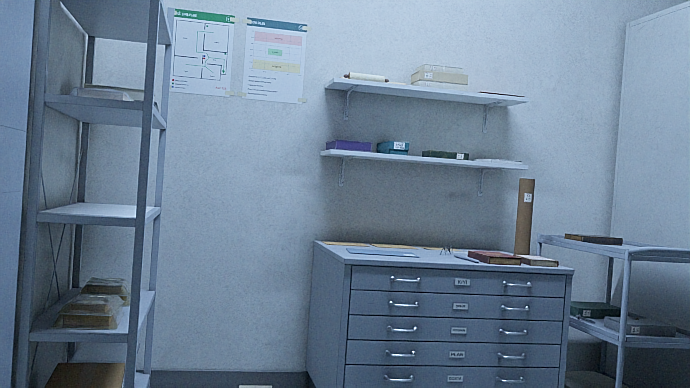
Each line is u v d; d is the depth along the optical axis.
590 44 3.717
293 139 3.395
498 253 2.997
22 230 2.147
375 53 3.469
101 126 3.205
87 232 3.207
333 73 3.427
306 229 3.423
